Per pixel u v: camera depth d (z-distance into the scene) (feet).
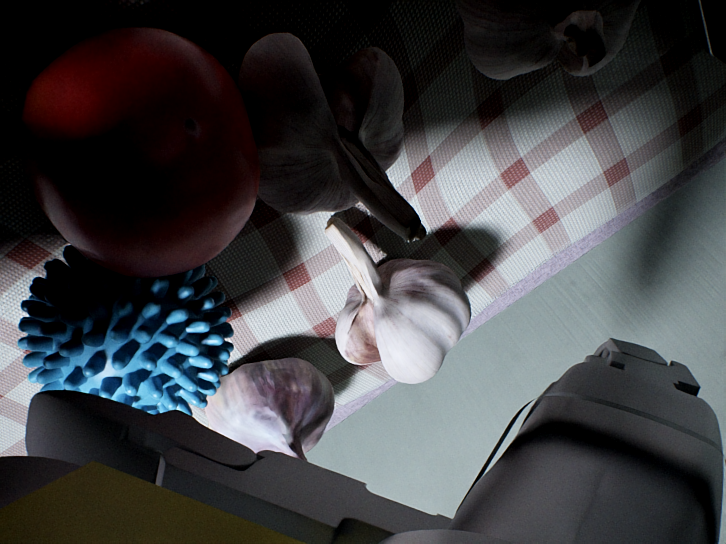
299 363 0.986
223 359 0.743
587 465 0.360
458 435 1.264
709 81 0.898
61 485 0.245
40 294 0.689
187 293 0.687
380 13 0.707
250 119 0.633
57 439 0.475
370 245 0.929
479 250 0.998
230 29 0.675
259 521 0.390
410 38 0.736
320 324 1.011
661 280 1.180
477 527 0.334
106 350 0.666
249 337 0.988
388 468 1.316
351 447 1.388
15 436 0.994
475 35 0.673
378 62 0.646
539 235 1.012
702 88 0.903
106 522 0.230
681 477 0.355
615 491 0.345
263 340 1.000
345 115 0.655
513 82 0.812
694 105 0.920
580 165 0.937
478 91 0.807
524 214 0.972
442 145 0.847
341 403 1.166
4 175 0.714
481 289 1.061
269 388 0.937
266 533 0.249
